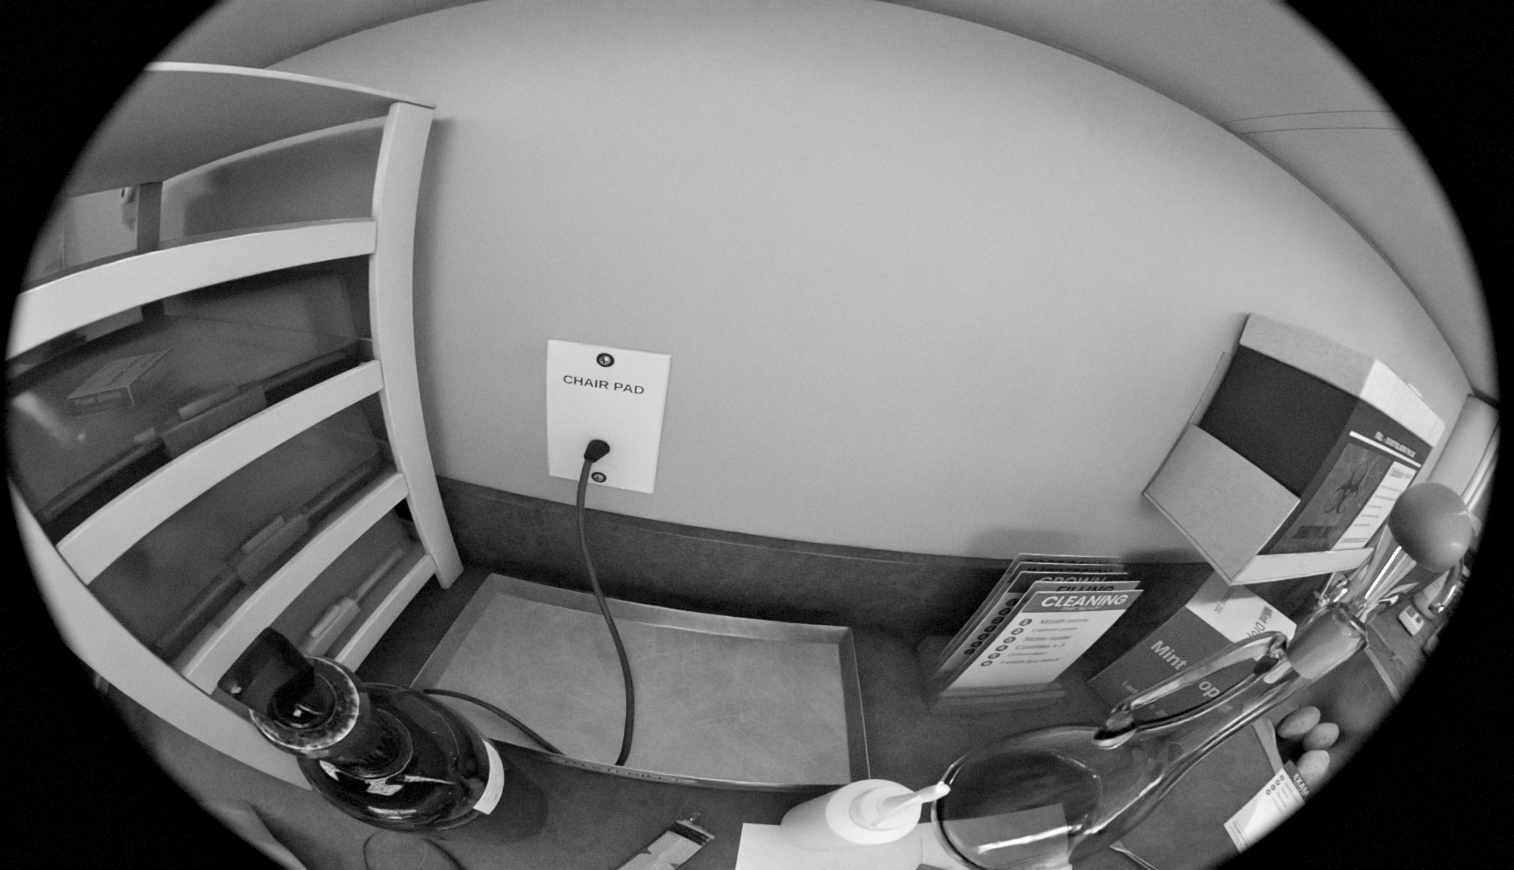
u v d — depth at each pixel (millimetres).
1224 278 202
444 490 306
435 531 292
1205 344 226
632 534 309
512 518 313
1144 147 172
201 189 197
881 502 300
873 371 256
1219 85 107
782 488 299
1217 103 126
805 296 238
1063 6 104
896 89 178
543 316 252
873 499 299
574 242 230
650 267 235
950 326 240
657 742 220
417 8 136
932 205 209
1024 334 238
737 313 245
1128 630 346
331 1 90
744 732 237
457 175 210
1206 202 181
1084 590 240
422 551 307
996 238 214
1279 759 124
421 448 266
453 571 320
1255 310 208
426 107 163
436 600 299
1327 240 167
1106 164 183
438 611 289
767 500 305
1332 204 146
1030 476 284
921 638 342
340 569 258
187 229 216
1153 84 143
